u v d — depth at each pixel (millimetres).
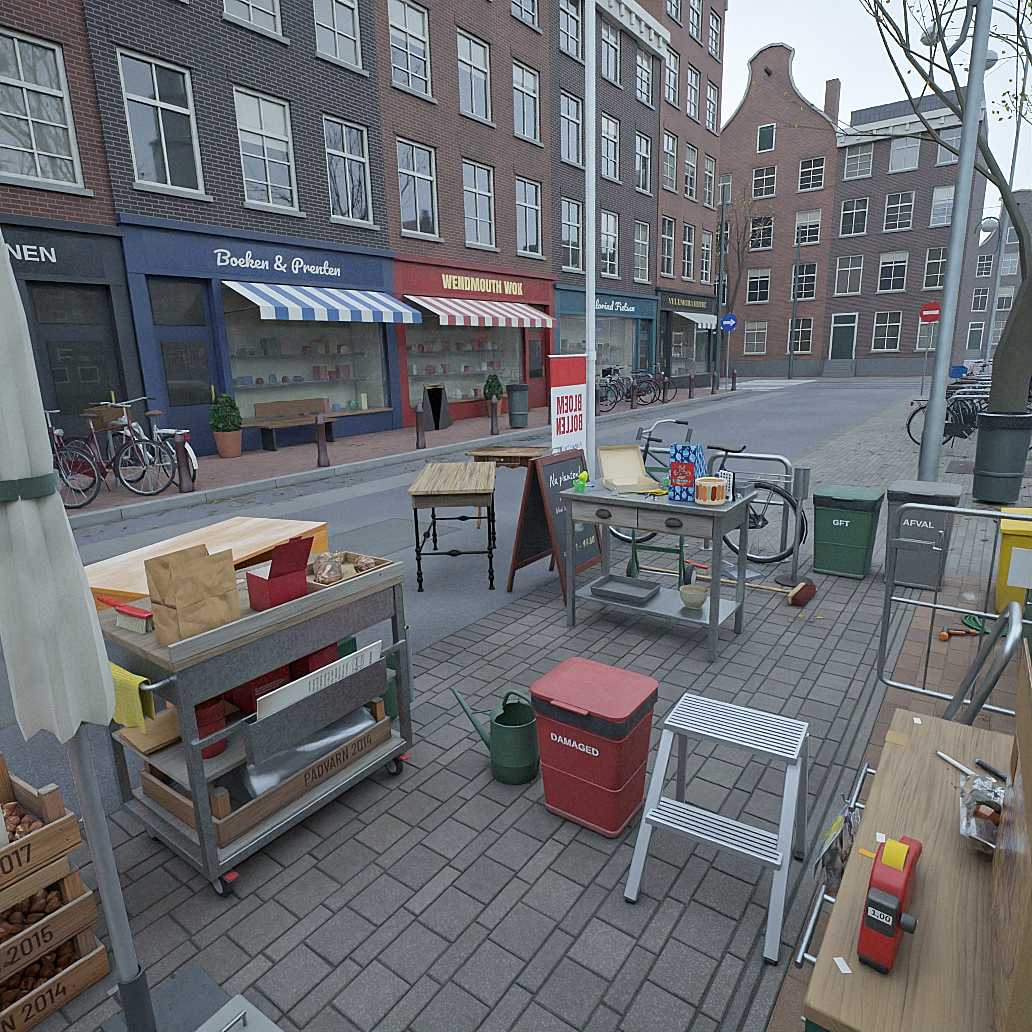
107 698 1304
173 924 2023
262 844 2162
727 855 2231
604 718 2170
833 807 2448
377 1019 1713
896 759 1248
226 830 2095
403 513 7277
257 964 1880
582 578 5013
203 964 1884
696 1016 1700
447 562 5500
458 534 6352
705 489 3436
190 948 1937
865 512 4653
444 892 2118
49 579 1208
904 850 842
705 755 2786
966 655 3597
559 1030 1671
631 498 3710
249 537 3636
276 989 1802
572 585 4067
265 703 2028
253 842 2134
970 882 959
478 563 5449
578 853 2262
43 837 1697
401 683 2611
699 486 3459
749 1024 1670
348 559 2673
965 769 1197
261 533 3713
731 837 1965
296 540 2090
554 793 2422
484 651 3827
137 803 2340
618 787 2251
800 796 2149
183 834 2170
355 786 2653
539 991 1781
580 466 4792
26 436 1164
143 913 2066
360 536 6383
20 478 1156
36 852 1685
